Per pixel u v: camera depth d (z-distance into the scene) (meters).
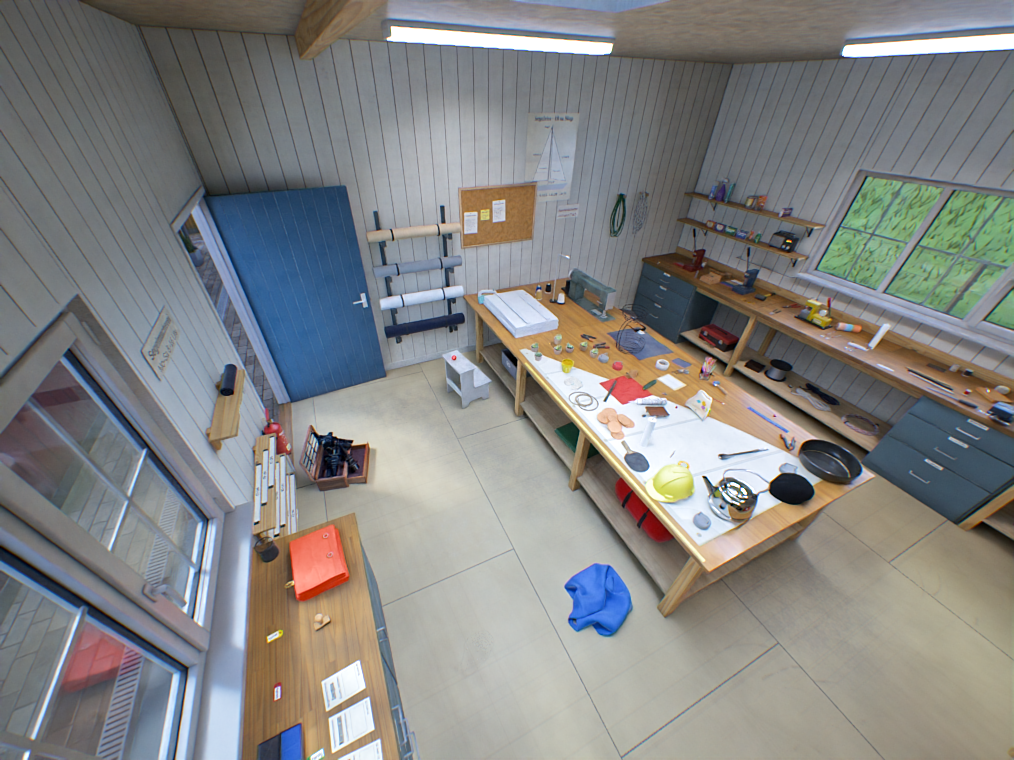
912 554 2.863
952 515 3.071
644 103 4.070
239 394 2.001
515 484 3.308
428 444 3.662
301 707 1.436
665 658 2.305
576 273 4.284
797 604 2.565
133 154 1.834
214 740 1.214
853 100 3.428
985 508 2.890
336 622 1.667
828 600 2.589
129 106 1.940
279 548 1.929
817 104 3.665
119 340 1.308
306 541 1.872
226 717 1.258
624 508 2.920
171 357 1.654
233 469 2.002
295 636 1.621
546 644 2.353
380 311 4.155
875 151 3.379
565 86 3.645
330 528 1.932
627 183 4.545
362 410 4.032
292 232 3.227
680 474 2.198
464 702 2.122
